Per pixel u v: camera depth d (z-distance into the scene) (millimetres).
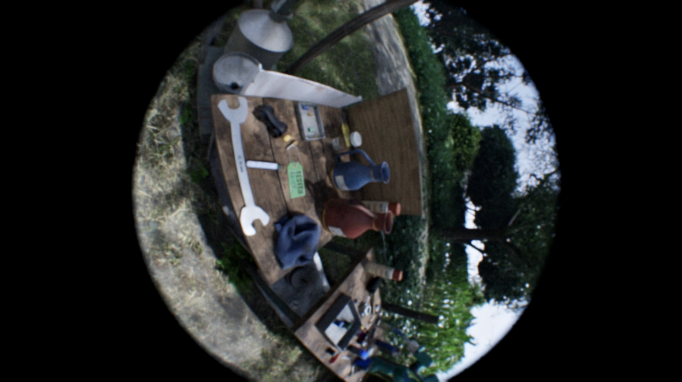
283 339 1087
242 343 756
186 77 549
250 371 680
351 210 476
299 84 339
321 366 1424
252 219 327
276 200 393
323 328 458
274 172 389
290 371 1023
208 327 591
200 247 710
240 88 481
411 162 565
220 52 530
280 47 488
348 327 571
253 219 337
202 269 692
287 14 383
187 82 567
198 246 699
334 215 492
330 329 529
